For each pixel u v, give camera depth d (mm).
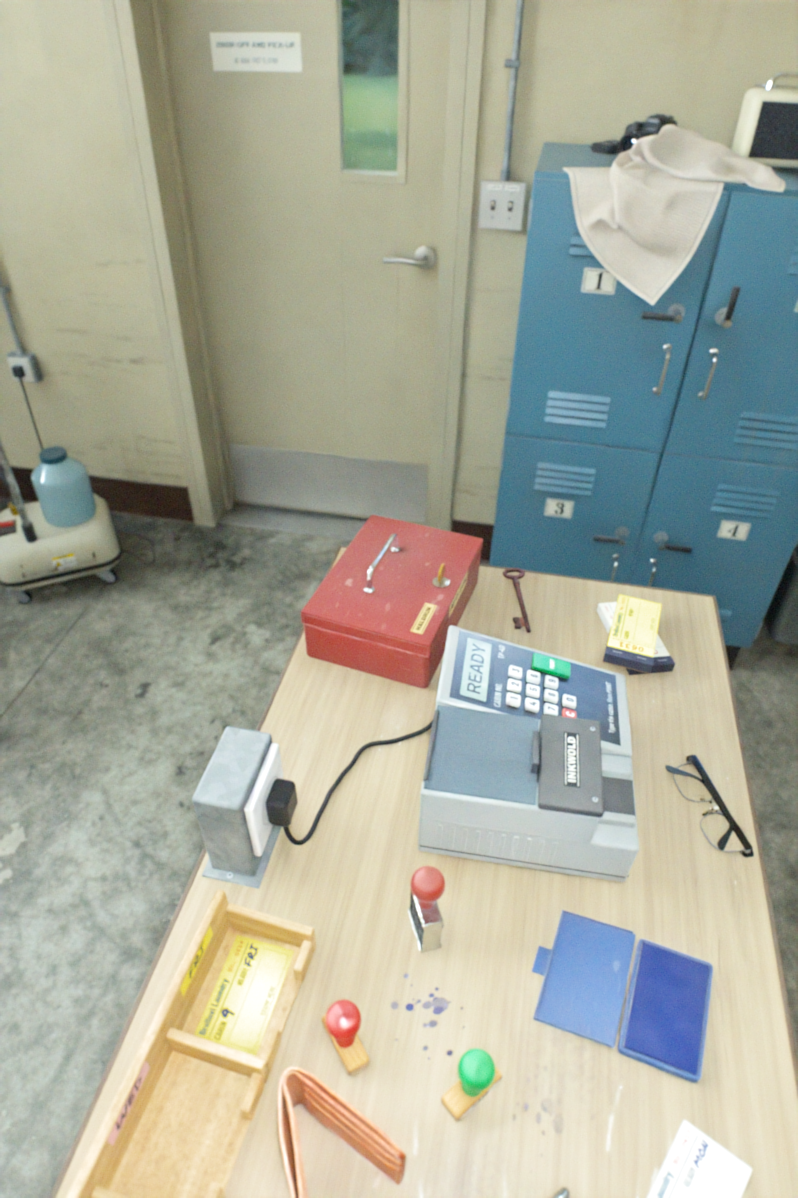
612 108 1776
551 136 1843
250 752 746
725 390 1720
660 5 1627
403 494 2804
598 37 1691
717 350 1664
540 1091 626
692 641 1062
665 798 858
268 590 2594
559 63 1740
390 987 694
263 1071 612
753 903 758
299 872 785
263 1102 619
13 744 2065
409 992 691
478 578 1170
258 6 1912
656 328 1665
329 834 820
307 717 949
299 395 2632
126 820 1883
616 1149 593
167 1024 622
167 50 2006
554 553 2113
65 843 1830
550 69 1752
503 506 2050
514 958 716
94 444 2767
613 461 1895
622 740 829
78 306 2418
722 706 967
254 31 1951
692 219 1505
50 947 1628
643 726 941
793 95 1496
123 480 2843
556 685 860
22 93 2026
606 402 1795
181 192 2224
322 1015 674
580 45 1708
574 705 843
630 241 1556
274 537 2837
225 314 2494
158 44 1978
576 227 1567
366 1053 634
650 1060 635
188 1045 618
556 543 2090
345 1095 624
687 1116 610
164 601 2545
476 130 1859
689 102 1734
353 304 2382
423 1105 618
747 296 1581
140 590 2589
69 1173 576
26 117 2066
